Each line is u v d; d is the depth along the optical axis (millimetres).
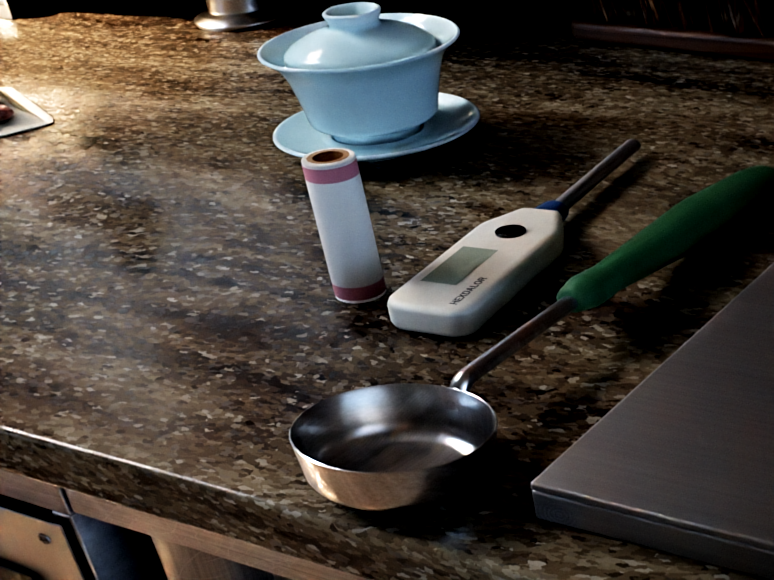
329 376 574
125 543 678
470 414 509
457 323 583
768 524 429
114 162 825
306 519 493
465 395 508
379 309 621
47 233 743
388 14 798
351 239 608
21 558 687
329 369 579
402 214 709
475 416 507
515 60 901
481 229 646
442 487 469
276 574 640
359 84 732
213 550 596
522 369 561
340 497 475
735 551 431
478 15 999
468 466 471
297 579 576
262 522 508
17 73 1011
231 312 636
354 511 489
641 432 482
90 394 585
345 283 622
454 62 913
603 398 534
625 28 890
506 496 486
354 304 628
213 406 564
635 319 585
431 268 616
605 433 484
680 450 470
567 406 532
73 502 635
